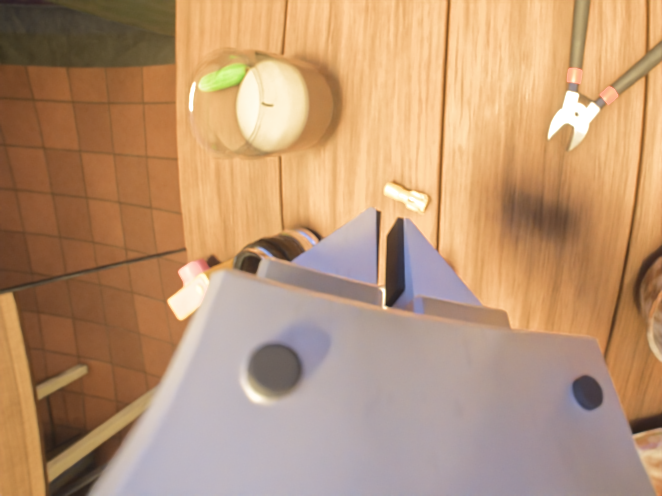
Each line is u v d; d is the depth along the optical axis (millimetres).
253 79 250
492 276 282
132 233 1406
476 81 263
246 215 324
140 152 1321
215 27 303
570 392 50
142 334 1500
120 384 1596
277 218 316
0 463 489
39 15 1328
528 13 248
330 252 76
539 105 256
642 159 248
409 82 273
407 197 276
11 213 1562
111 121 1336
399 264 88
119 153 1352
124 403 1611
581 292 269
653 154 244
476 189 274
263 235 323
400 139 281
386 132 282
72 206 1471
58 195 1479
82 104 1359
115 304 1510
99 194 1419
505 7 251
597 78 245
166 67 1227
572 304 272
